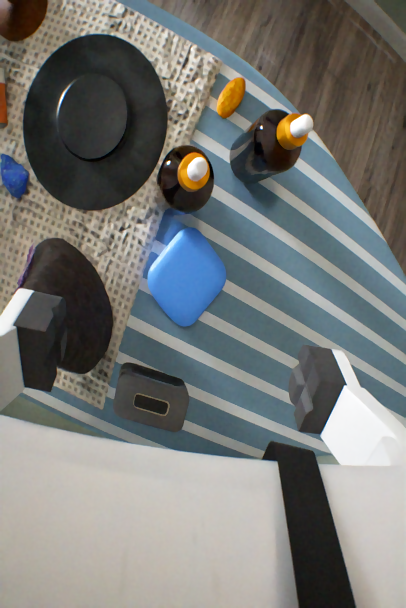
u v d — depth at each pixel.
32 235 0.305
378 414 0.085
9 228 0.299
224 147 0.330
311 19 1.133
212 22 1.068
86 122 0.287
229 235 0.347
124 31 0.287
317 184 0.357
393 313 0.409
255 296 0.365
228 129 0.327
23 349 0.082
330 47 1.168
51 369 0.088
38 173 0.294
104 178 0.308
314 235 0.367
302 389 0.105
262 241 0.356
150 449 0.054
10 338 0.077
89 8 0.275
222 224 0.344
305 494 0.050
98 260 0.323
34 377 0.086
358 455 0.090
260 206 0.348
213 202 0.338
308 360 0.101
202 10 1.053
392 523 0.051
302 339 0.386
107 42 0.284
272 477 0.054
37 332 0.080
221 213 0.341
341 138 1.245
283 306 0.374
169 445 0.375
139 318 0.343
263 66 1.135
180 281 0.325
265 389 0.387
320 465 0.059
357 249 0.381
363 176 1.294
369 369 0.416
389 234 1.367
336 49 1.174
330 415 0.097
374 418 0.084
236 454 0.395
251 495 0.050
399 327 0.416
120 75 0.292
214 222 0.342
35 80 0.276
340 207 0.368
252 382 0.382
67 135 0.285
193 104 0.314
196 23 1.059
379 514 0.052
